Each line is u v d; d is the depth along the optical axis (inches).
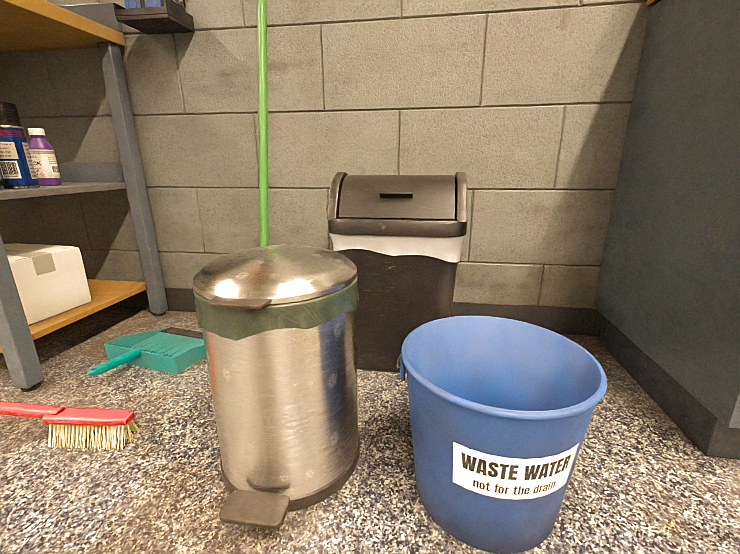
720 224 25.27
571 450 18.25
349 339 22.65
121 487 24.58
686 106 29.14
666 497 23.67
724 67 25.59
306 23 40.06
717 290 25.29
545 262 43.46
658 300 31.52
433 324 25.66
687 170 28.68
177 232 49.63
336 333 21.25
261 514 20.70
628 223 36.65
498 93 39.15
